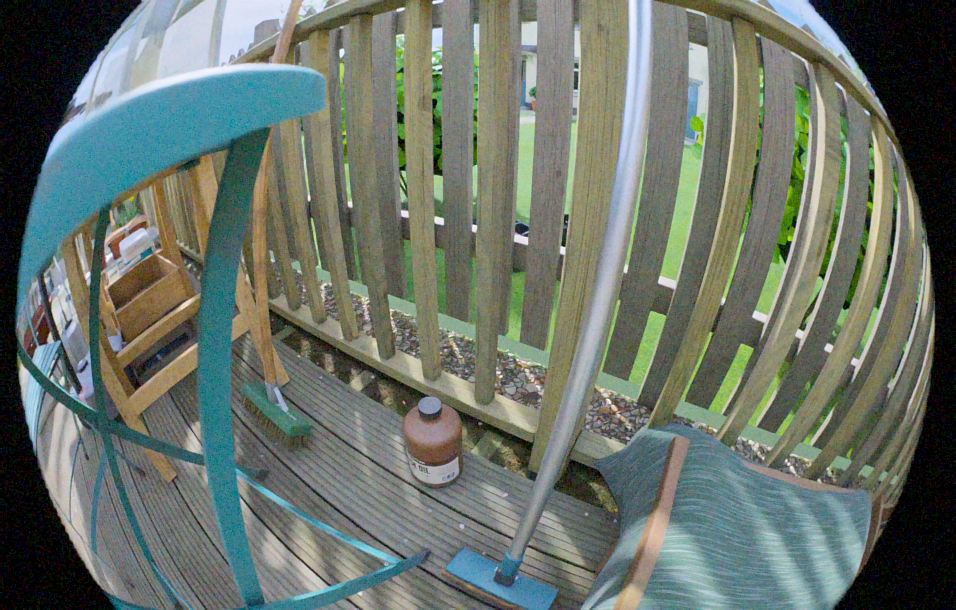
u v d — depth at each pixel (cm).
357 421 86.1
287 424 72.7
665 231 68.2
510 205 85.0
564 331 54.0
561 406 37.0
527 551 60.2
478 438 86.9
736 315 66.6
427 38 44.2
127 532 42.2
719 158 52.9
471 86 74.7
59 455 42.0
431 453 64.5
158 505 54.6
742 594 23.4
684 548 30.5
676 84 51.1
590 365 34.0
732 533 30.9
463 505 69.2
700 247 63.9
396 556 58.7
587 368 34.2
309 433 77.7
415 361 86.6
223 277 15.8
